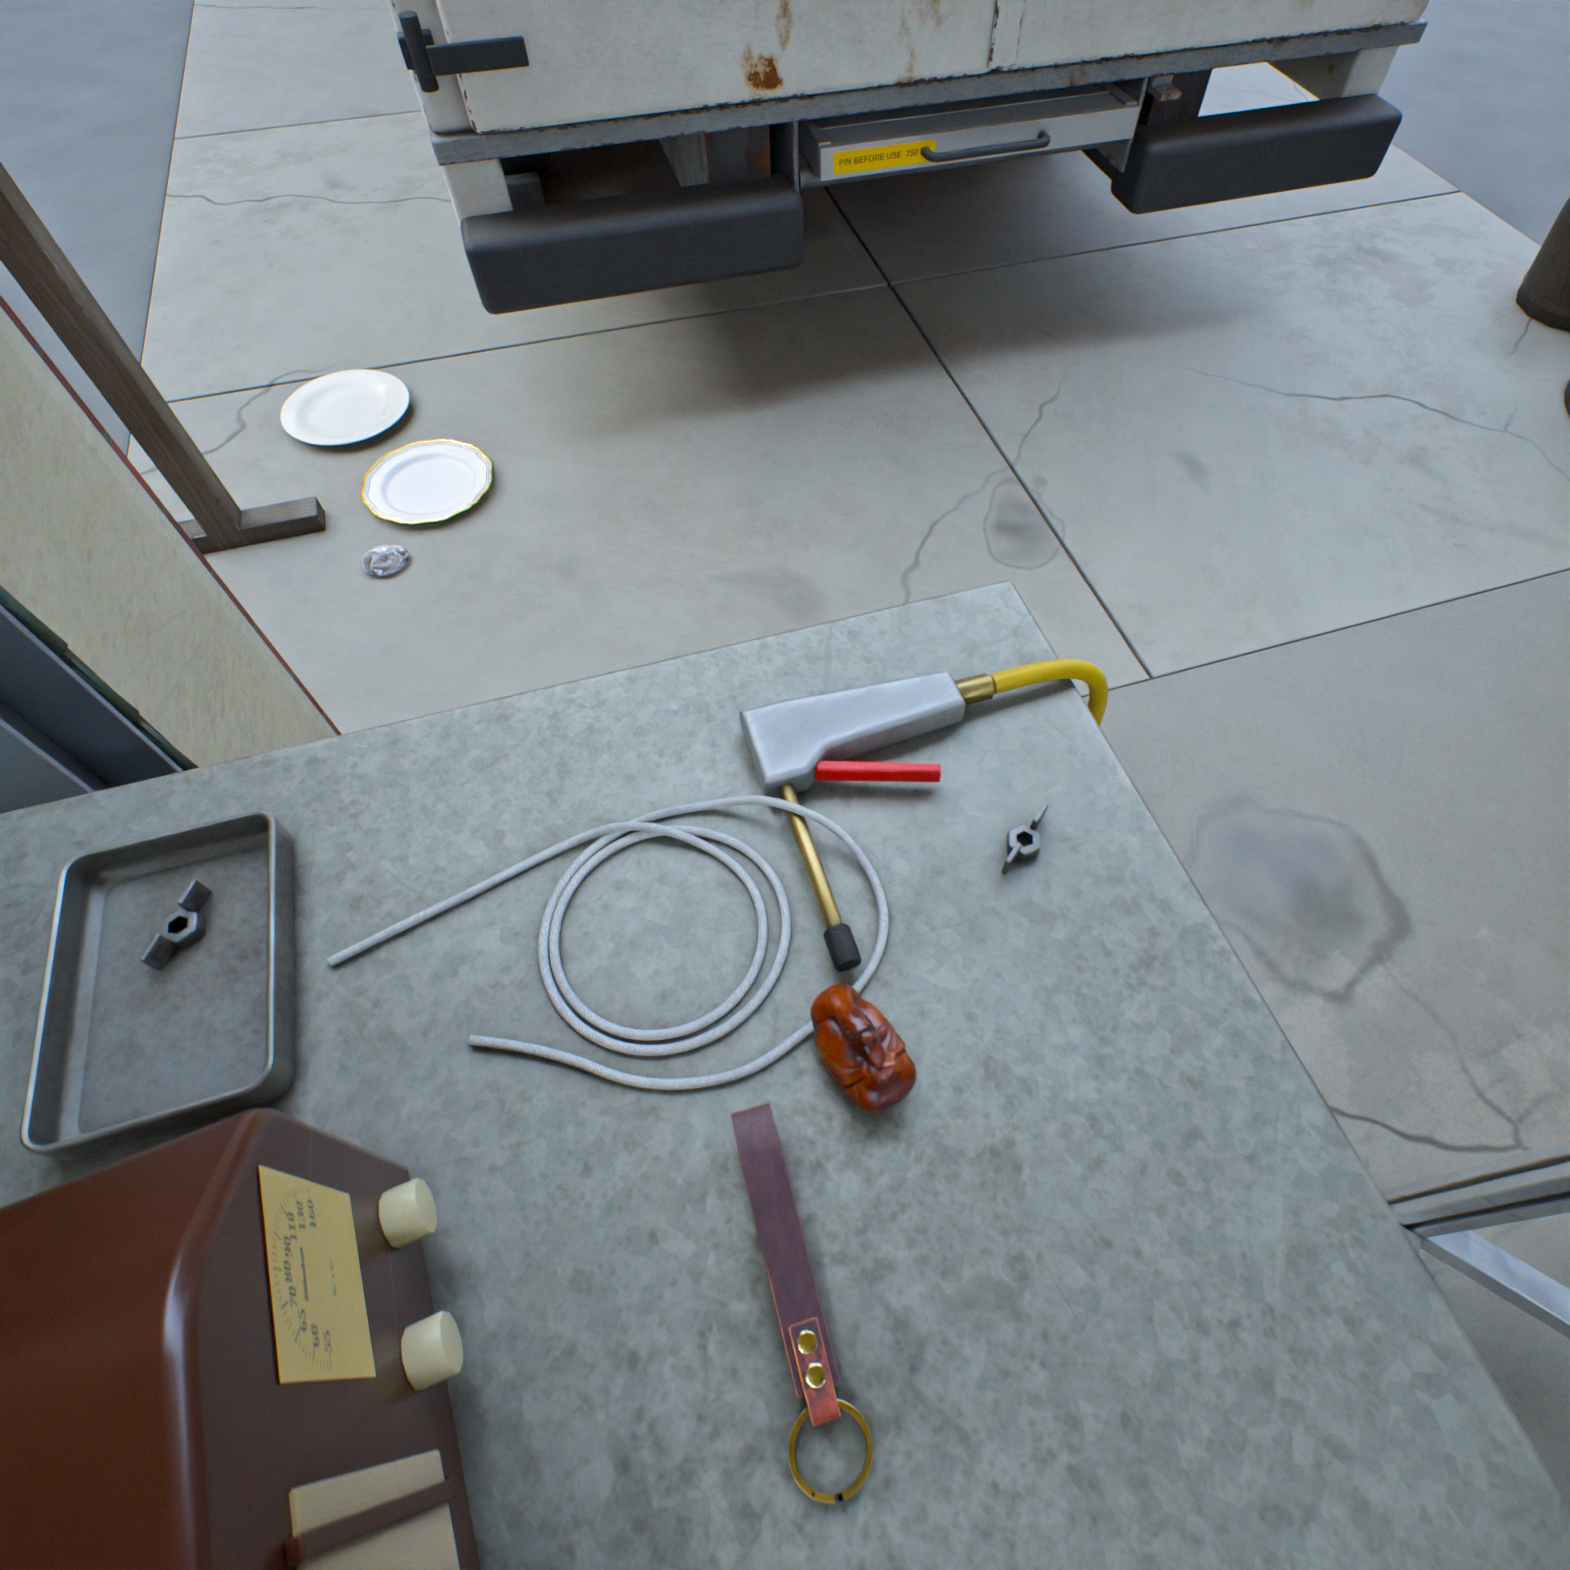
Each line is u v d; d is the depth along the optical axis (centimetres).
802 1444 33.5
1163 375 207.0
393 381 196.9
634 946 44.1
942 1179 38.5
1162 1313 35.9
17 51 297.0
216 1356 21.5
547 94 138.2
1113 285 227.7
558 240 154.8
